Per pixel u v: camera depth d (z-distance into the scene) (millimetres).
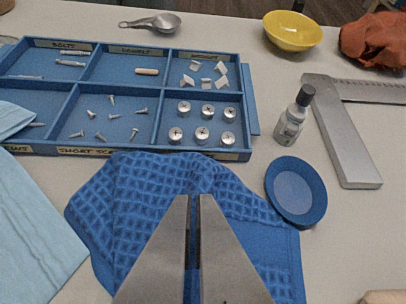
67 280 175
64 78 311
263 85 352
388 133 315
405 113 346
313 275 197
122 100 296
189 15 469
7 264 176
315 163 271
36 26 387
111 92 298
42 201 207
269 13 444
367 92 358
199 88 327
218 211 124
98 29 401
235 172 252
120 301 72
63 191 219
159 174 214
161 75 336
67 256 183
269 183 238
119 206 193
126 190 199
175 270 84
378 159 285
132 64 345
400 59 372
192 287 118
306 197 239
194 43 405
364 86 367
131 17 439
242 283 79
